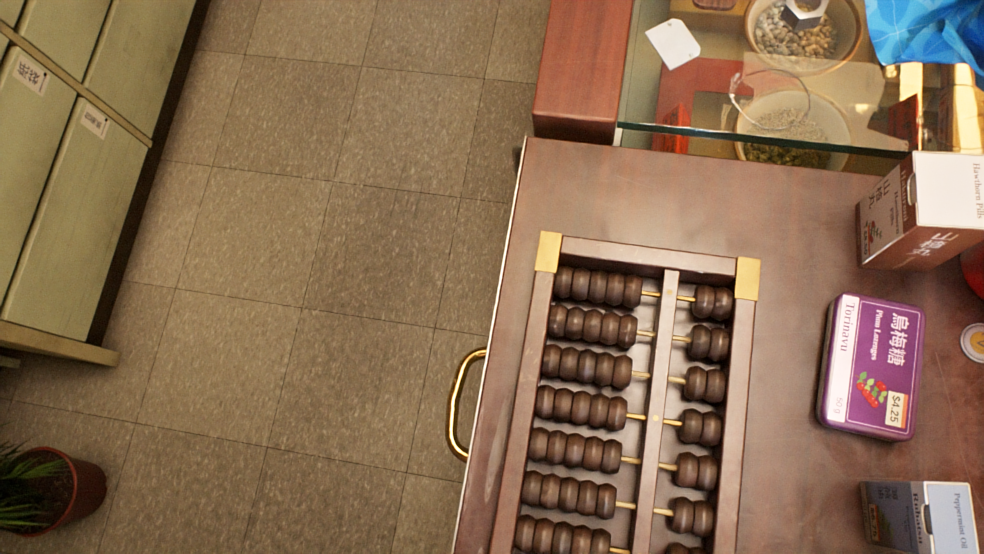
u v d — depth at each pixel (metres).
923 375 0.489
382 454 1.452
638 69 1.020
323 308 1.550
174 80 1.703
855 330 0.482
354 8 1.755
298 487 1.451
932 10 0.533
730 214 0.534
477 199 1.584
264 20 1.771
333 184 1.629
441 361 1.492
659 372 0.480
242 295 1.577
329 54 1.726
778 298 0.513
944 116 0.733
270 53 1.743
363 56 1.714
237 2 1.795
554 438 0.477
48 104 1.270
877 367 0.474
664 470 0.489
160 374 1.546
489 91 1.655
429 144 1.633
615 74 0.575
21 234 1.251
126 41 1.445
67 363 1.575
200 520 1.452
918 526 0.395
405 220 1.587
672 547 0.455
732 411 0.467
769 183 0.538
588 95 0.573
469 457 0.506
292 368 1.520
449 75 1.677
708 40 1.021
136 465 1.497
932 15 0.536
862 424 0.465
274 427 1.489
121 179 1.487
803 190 0.533
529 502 0.470
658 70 1.016
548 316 0.497
